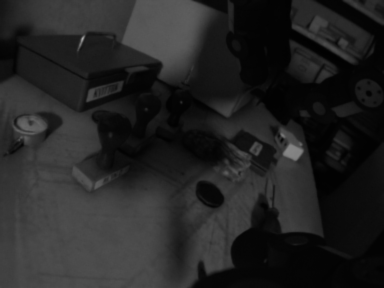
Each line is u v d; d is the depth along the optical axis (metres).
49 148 0.239
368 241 0.664
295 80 1.590
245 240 0.104
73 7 0.458
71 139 0.268
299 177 0.448
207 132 0.352
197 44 0.512
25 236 0.151
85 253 0.164
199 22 0.494
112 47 0.443
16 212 0.162
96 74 0.306
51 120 0.281
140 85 0.461
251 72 0.163
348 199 0.685
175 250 0.202
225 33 0.479
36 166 0.211
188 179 0.300
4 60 0.359
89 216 0.194
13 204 0.166
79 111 0.318
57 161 0.230
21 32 0.380
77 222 0.184
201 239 0.225
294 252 0.078
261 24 0.137
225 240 0.236
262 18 0.134
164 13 0.518
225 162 0.332
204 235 0.231
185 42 0.521
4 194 0.169
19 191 0.179
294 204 0.352
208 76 0.525
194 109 0.517
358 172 0.689
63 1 0.424
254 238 0.101
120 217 0.209
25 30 0.385
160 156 0.317
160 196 0.254
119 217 0.208
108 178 0.228
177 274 0.182
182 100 0.339
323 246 0.077
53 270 0.141
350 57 1.383
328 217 0.732
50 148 0.240
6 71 0.331
